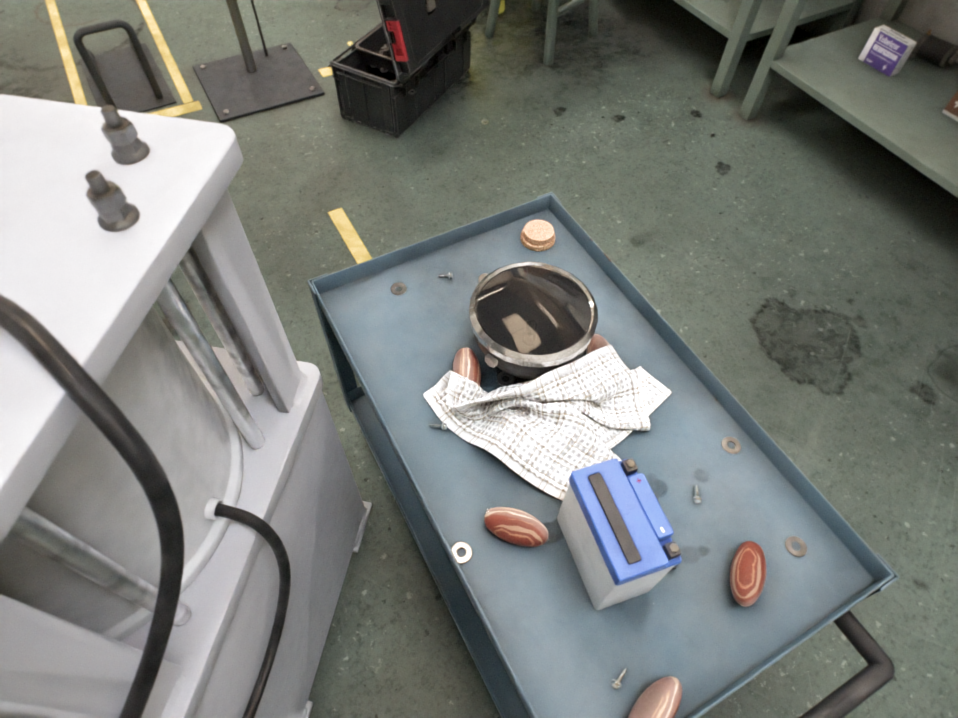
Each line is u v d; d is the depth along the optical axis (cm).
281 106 194.2
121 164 47.5
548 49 206.7
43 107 51.5
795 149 187.2
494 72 207.8
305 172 176.2
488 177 176.7
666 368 84.4
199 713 61.4
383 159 180.3
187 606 62.6
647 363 84.8
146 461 38.3
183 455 57.4
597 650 63.9
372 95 178.5
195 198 45.6
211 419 65.2
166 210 44.7
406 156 181.3
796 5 165.9
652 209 170.4
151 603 54.9
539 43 219.1
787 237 165.2
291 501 77.5
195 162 47.8
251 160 178.8
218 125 50.6
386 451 110.2
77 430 43.5
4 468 33.0
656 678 62.5
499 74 207.2
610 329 88.0
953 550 117.3
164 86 198.2
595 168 180.0
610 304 90.7
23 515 38.6
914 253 162.7
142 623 60.8
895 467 127.0
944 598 112.1
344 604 109.4
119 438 36.7
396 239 161.6
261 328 63.9
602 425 77.7
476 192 172.9
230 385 62.6
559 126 191.3
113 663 47.8
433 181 175.2
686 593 67.4
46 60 206.2
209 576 64.3
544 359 73.1
